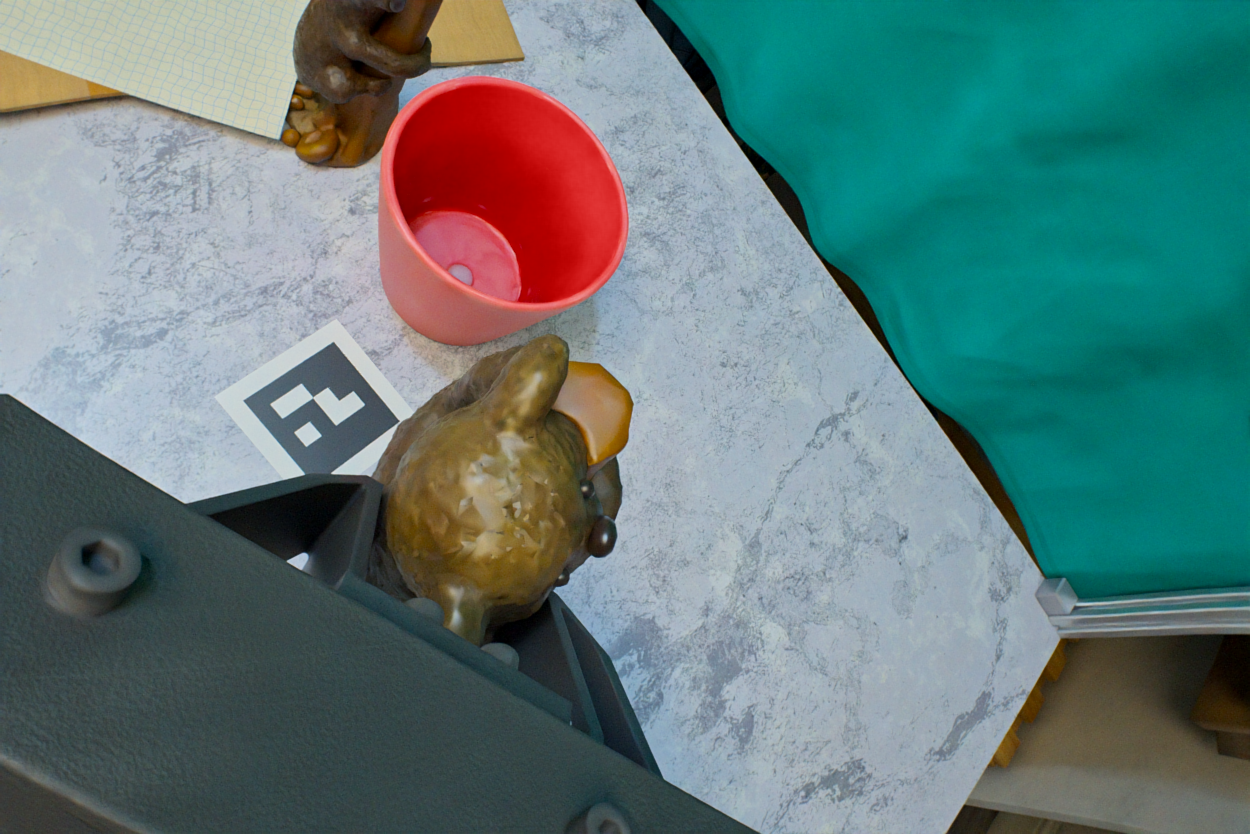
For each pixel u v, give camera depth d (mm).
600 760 62
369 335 387
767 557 452
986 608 514
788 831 416
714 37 512
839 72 453
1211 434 419
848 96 462
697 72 1119
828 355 510
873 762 448
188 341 352
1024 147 400
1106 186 388
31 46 338
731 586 438
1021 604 528
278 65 390
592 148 354
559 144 362
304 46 339
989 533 531
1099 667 1148
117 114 362
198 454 343
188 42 374
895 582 487
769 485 465
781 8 467
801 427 486
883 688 464
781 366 492
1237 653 863
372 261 397
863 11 420
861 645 464
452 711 56
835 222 510
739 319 487
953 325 492
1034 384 478
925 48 416
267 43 392
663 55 514
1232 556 433
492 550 95
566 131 355
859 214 493
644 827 60
